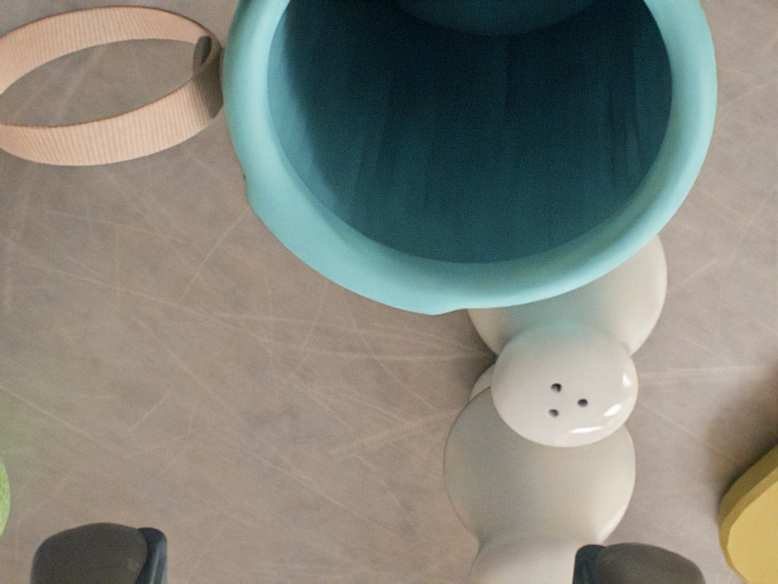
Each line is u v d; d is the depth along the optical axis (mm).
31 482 542
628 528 535
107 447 533
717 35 453
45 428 532
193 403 523
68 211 493
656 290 446
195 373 518
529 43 444
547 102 414
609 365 413
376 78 414
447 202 382
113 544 192
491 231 372
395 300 358
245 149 343
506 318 433
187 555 552
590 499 464
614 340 414
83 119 478
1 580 563
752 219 479
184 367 517
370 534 543
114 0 460
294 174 351
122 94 474
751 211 478
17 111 479
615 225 347
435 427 521
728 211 478
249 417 524
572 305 422
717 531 533
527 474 463
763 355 500
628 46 406
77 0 461
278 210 349
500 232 371
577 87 413
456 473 479
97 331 513
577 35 436
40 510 547
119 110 476
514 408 420
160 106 338
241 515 543
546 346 412
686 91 330
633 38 406
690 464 521
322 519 541
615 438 477
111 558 190
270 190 347
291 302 503
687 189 341
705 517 530
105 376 520
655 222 344
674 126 335
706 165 472
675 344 501
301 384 517
